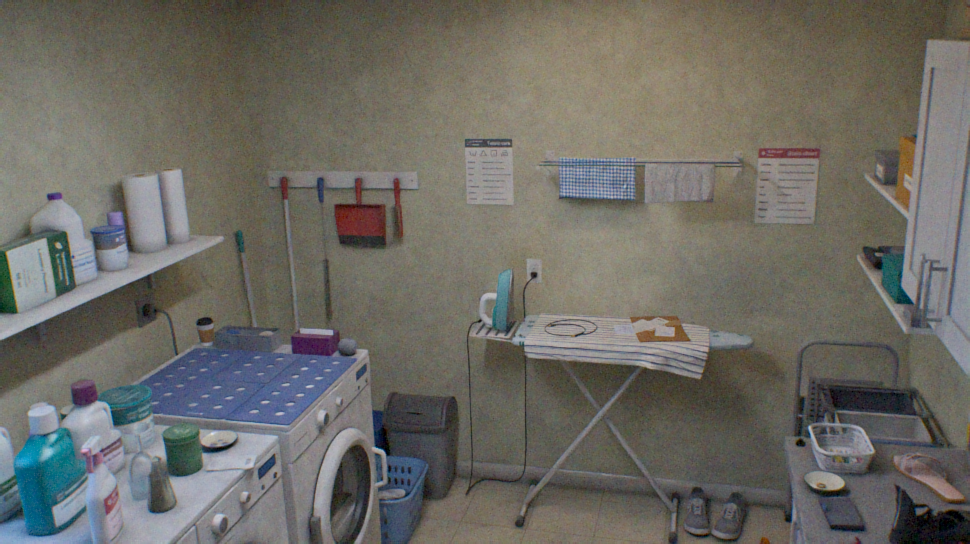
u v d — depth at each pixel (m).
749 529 3.784
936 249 2.149
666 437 4.006
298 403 2.841
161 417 2.798
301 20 3.884
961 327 1.923
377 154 3.972
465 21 3.705
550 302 3.963
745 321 3.766
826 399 3.648
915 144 2.604
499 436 4.220
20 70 2.709
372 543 3.454
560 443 4.149
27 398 2.789
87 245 2.739
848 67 3.388
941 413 3.122
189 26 3.585
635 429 4.034
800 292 3.673
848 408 3.429
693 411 3.939
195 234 3.685
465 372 4.170
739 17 3.435
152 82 3.359
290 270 4.184
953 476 2.421
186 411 2.807
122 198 3.210
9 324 2.359
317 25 3.872
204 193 3.740
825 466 2.466
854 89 3.404
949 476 2.421
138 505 2.252
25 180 2.746
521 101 3.741
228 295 3.963
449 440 4.097
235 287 4.021
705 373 3.875
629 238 3.790
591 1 3.556
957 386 2.946
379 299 4.175
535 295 3.972
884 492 2.350
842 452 2.567
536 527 3.851
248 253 4.125
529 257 3.928
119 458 2.427
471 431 3.985
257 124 4.078
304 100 3.986
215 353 3.321
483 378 4.155
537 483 4.188
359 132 3.963
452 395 4.222
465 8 3.690
